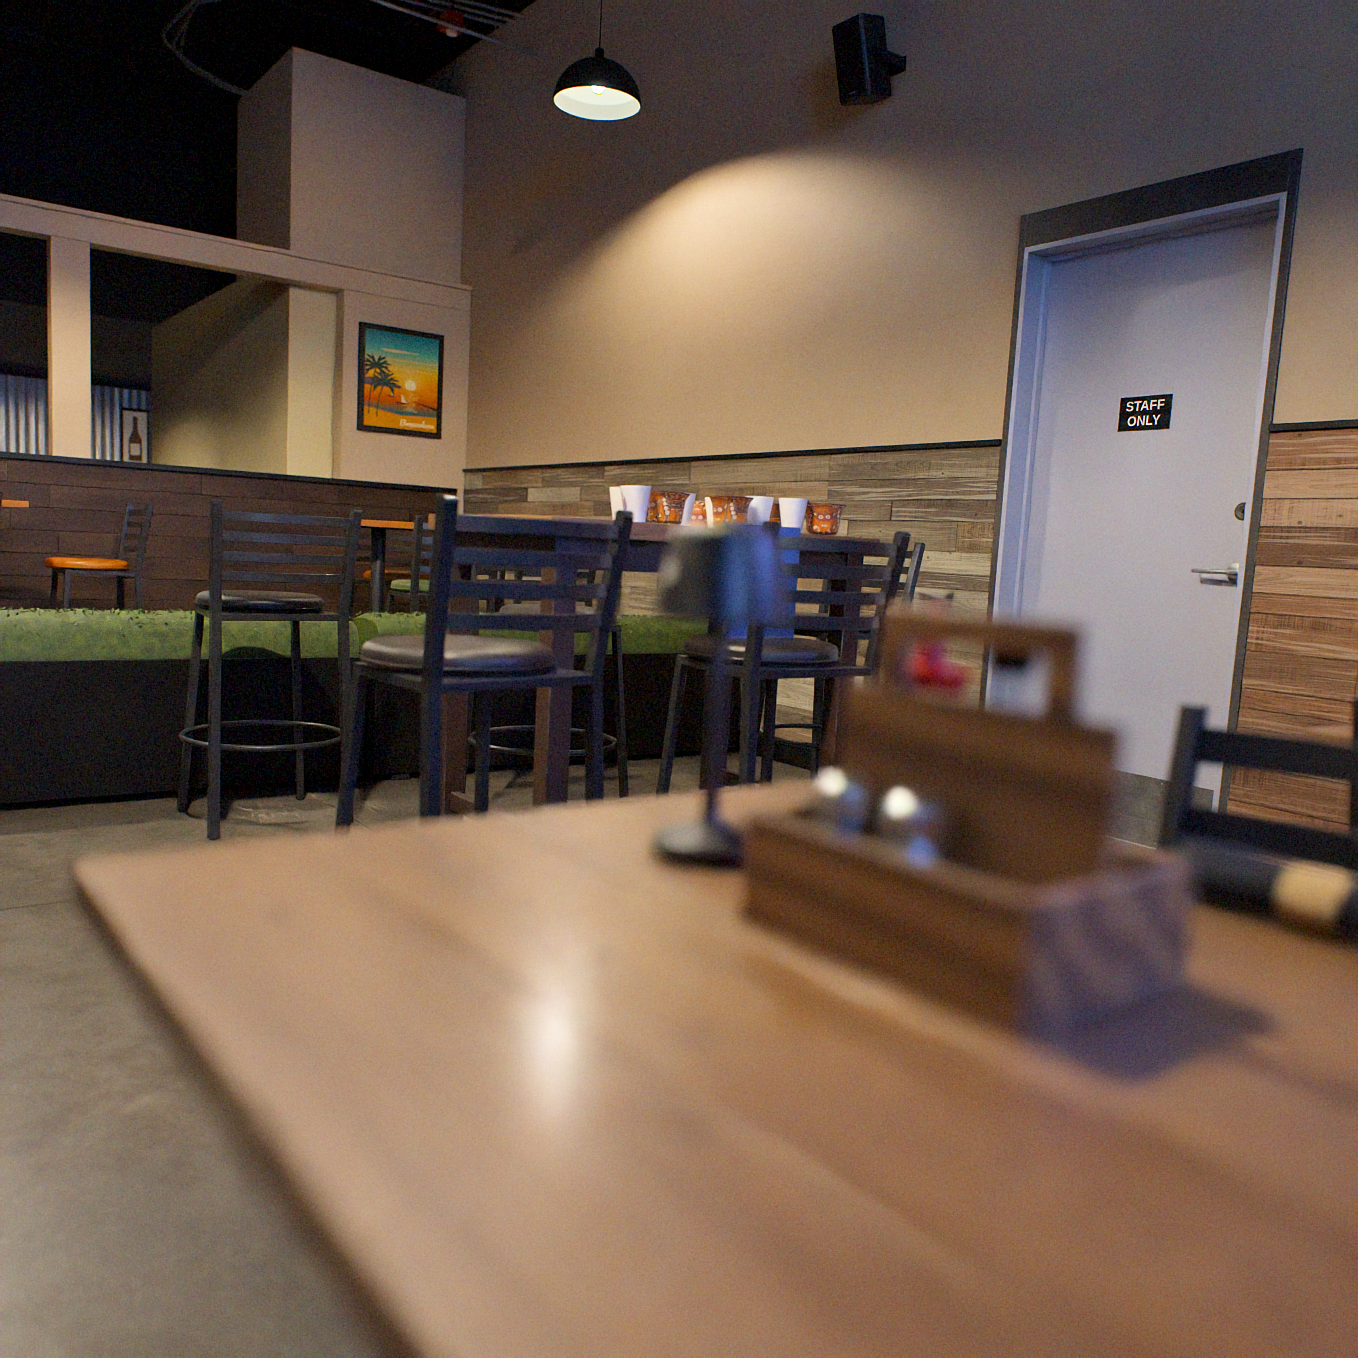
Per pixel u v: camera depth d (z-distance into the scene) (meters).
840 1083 0.497
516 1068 0.494
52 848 3.372
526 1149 0.429
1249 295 3.696
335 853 0.809
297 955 0.611
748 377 5.550
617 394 6.480
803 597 2.648
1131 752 4.078
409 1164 0.414
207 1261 1.522
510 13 6.988
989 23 4.351
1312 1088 0.517
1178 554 3.915
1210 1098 0.501
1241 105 3.587
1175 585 3.927
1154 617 3.993
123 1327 1.389
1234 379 3.743
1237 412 3.738
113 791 3.930
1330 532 3.395
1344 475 3.359
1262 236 3.658
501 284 7.561
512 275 7.436
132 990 0.618
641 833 0.912
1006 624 0.633
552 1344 0.325
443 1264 0.358
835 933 0.646
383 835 0.864
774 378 5.398
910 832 0.631
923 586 4.676
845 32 4.607
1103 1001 0.589
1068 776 0.604
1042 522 4.353
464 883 0.755
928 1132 0.458
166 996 0.558
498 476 7.640
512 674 2.282
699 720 5.420
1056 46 4.118
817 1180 0.418
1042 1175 0.430
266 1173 0.439
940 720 0.672
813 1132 0.453
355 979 0.583
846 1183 0.417
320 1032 0.519
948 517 4.562
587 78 5.128
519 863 0.809
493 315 7.664
